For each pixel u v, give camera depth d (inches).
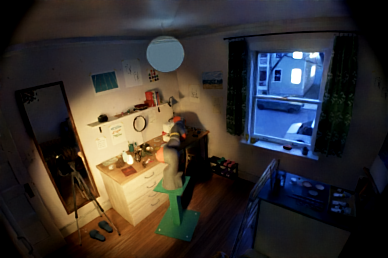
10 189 59.60
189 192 111.10
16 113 61.88
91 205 94.06
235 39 90.63
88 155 88.30
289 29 73.75
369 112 64.88
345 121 69.52
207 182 118.53
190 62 113.40
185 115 132.67
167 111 124.02
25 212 65.08
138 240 82.47
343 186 80.90
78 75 77.39
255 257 57.17
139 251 77.10
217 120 116.07
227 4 48.88
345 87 65.35
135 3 41.08
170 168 74.46
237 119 103.48
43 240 71.59
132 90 100.35
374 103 62.55
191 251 75.79
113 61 88.54
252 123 105.90
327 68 70.04
